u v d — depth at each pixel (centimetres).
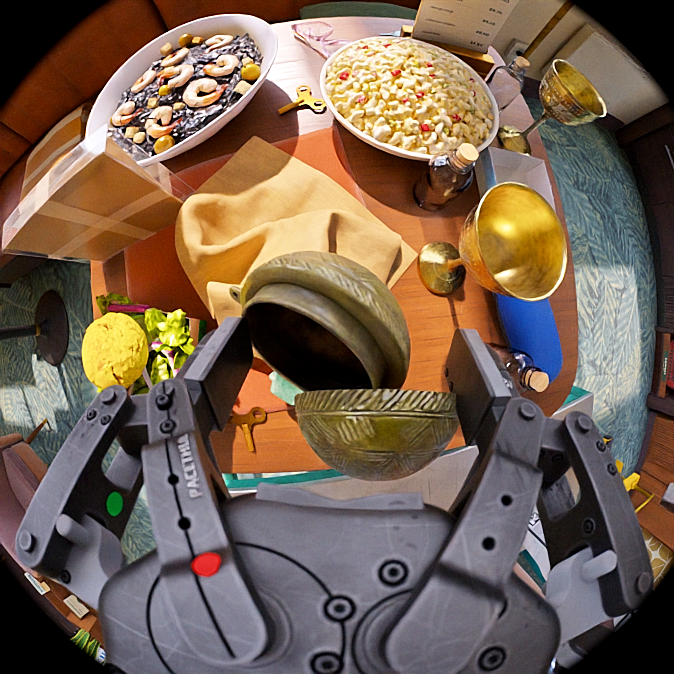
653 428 100.2
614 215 97.4
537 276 15.5
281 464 29.1
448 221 26.8
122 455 6.5
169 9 28.1
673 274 81.4
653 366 107.0
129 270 26.6
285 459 29.0
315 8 38.5
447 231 26.9
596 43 29.3
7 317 98.1
